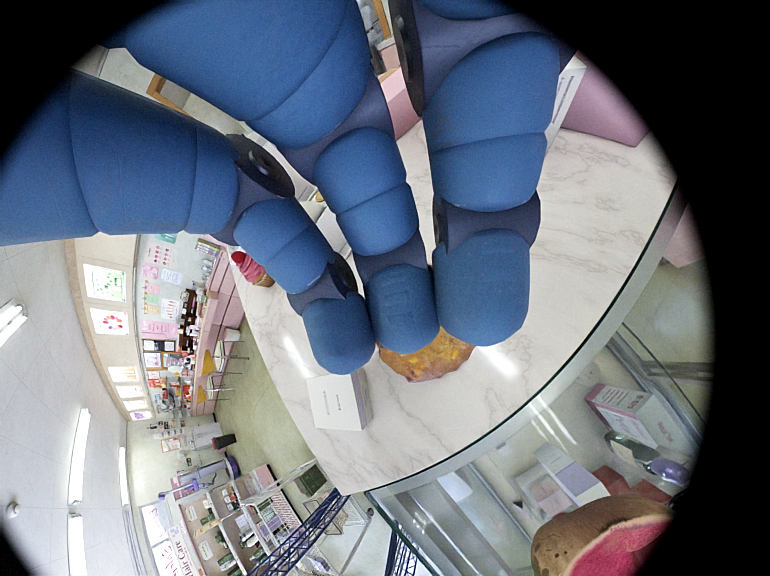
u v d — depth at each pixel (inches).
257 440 80.62
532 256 2.20
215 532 35.53
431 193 3.81
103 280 29.97
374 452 4.72
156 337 69.66
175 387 104.17
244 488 60.39
